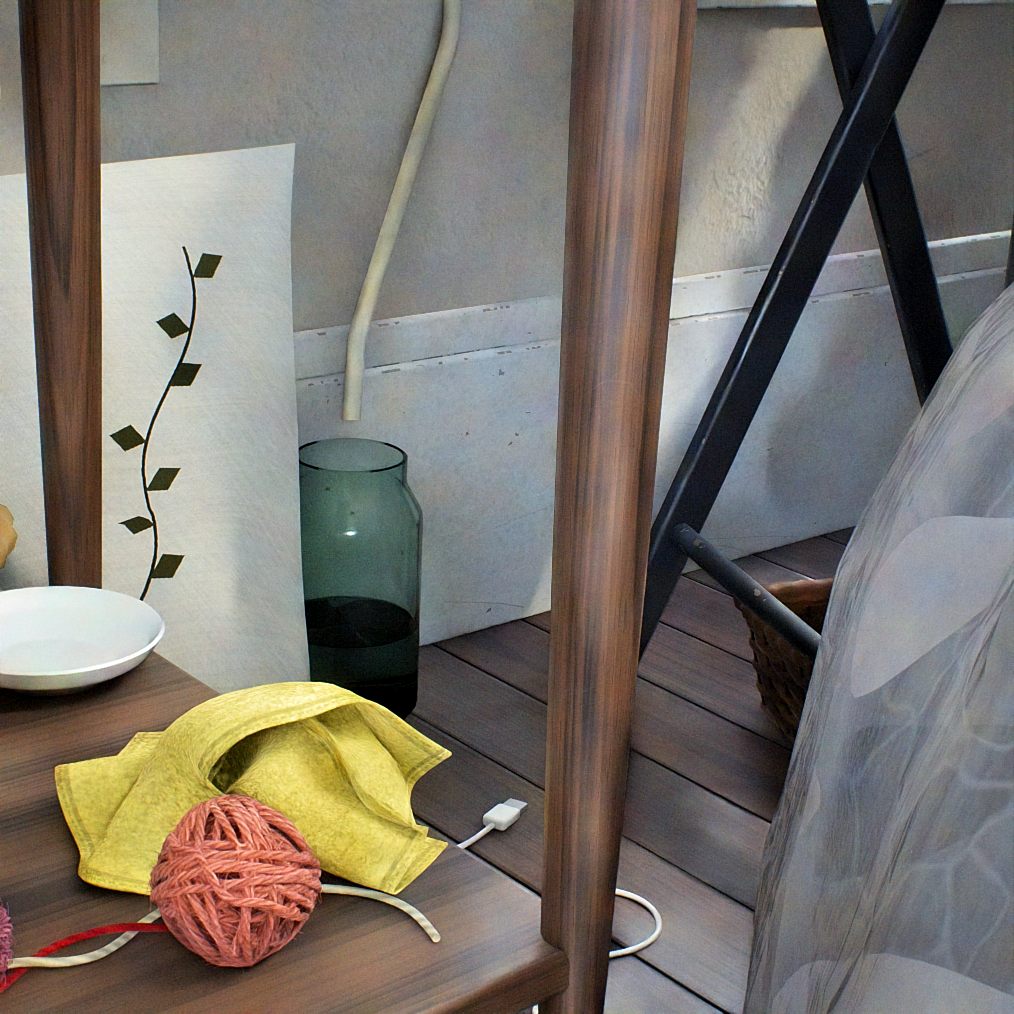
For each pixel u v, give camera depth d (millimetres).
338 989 646
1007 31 1628
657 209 588
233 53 1150
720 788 1173
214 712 721
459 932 684
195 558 1052
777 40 1449
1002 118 1656
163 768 718
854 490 1633
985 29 1608
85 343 896
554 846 665
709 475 1259
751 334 1238
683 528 1255
